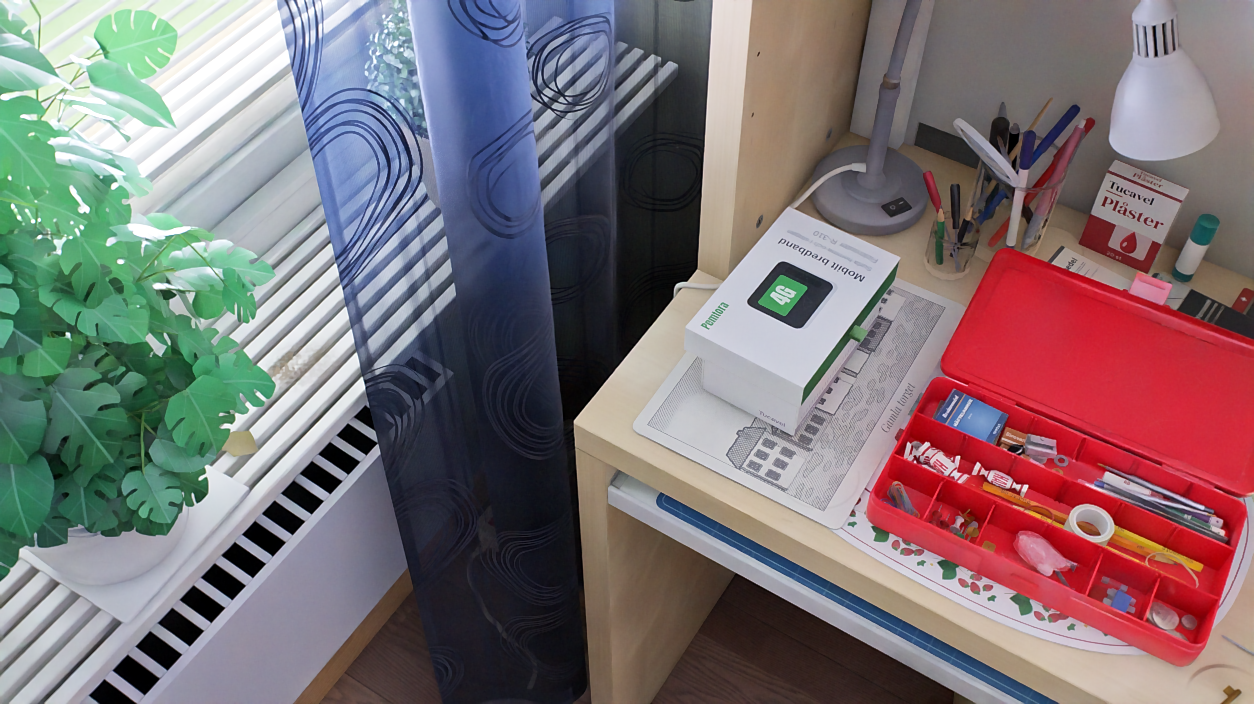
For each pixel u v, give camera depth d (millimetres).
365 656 1788
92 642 1003
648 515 1147
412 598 1845
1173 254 1241
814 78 1181
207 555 1049
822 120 1261
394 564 1554
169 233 955
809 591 1090
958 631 997
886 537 1037
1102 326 1123
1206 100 1015
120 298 754
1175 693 953
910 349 1162
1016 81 1215
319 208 1288
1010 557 1023
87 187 781
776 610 1832
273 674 1405
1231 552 991
